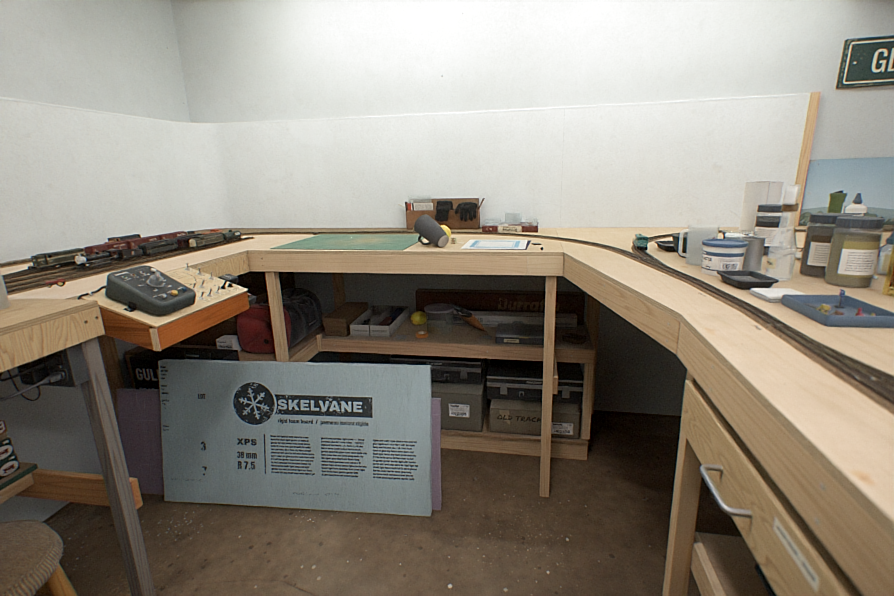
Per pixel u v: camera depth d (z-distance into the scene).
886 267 1.190
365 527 1.812
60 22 1.905
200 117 2.592
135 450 2.028
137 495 1.294
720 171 2.183
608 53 2.159
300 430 1.889
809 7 1.986
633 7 2.096
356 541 1.745
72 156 1.937
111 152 2.110
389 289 2.656
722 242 1.262
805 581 0.503
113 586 1.587
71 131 1.931
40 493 1.348
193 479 1.962
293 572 1.617
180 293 1.285
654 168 2.229
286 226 2.646
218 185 2.644
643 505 1.896
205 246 1.955
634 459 2.195
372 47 2.336
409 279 2.619
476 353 2.178
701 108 2.130
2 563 0.980
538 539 1.733
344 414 1.861
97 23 2.061
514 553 1.672
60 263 1.546
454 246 1.853
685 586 1.027
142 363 2.020
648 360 2.496
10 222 1.718
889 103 2.023
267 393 1.894
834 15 1.979
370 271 1.813
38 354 1.015
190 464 1.958
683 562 1.012
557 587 1.534
